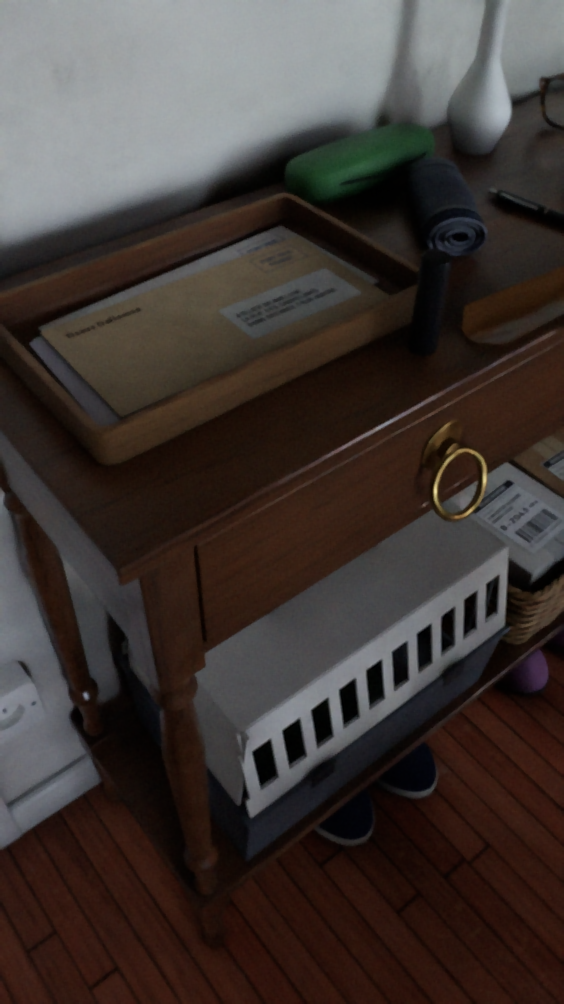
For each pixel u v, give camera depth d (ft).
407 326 1.927
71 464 1.592
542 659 4.207
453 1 2.531
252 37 2.168
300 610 2.852
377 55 2.469
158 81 2.074
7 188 1.988
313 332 1.734
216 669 2.684
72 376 1.732
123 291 1.950
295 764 2.795
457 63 2.699
